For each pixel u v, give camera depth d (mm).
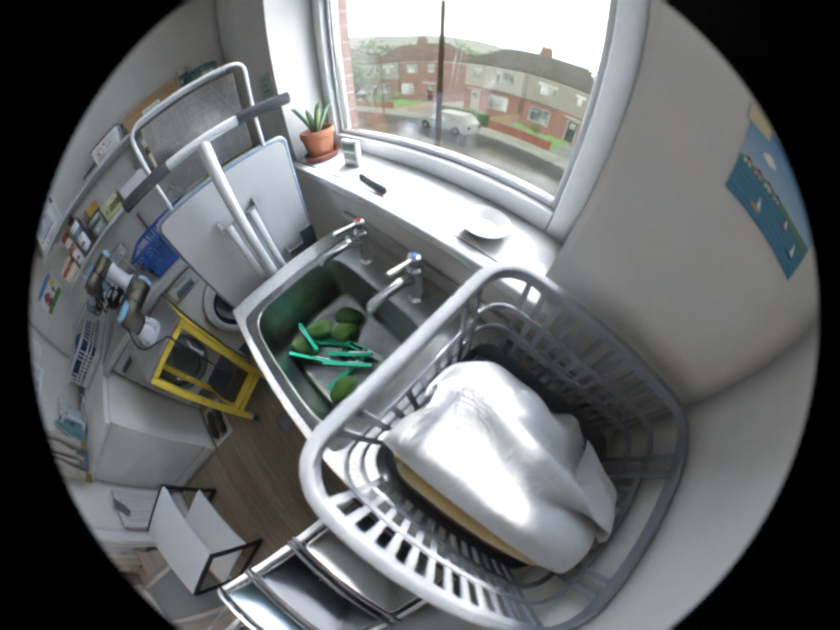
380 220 572
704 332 153
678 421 188
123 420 358
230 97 204
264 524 814
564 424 311
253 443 1077
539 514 186
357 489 231
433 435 257
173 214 269
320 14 224
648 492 179
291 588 291
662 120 79
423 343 247
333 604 320
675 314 187
